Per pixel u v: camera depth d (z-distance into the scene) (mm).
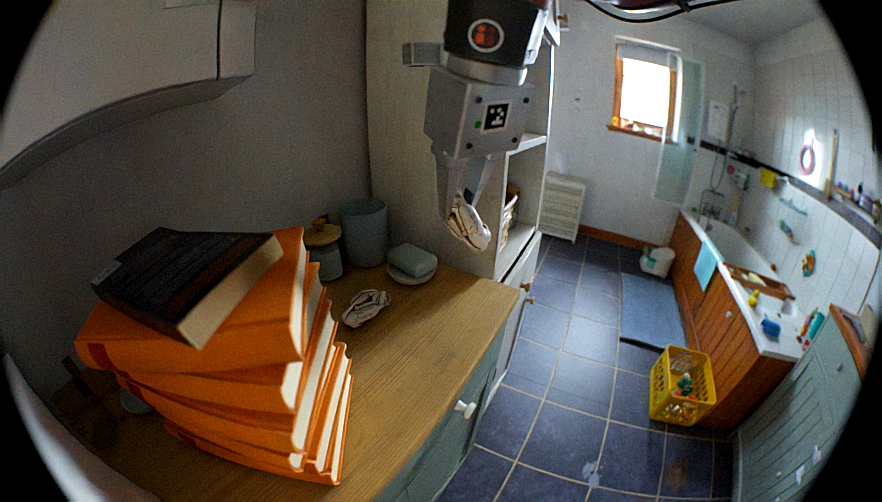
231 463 167
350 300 442
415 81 453
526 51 152
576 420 931
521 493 672
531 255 767
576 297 1721
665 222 2085
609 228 2460
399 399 281
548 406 1022
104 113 94
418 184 543
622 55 1755
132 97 109
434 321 403
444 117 227
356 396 280
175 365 106
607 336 1368
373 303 396
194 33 132
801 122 460
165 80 130
